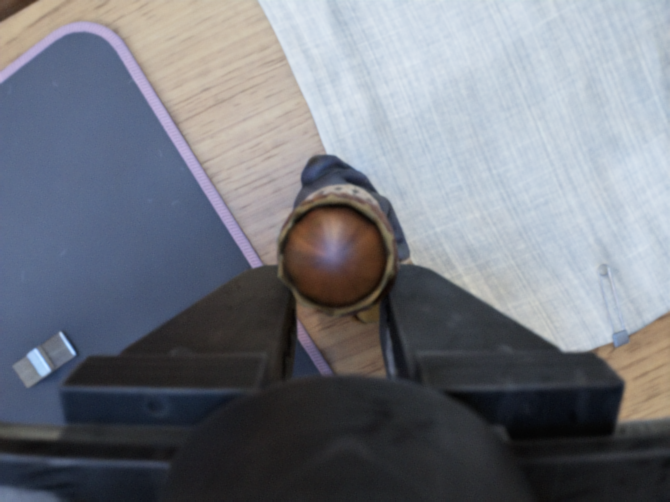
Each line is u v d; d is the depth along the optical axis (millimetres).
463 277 235
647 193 230
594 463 74
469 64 225
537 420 84
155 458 75
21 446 77
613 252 233
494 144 229
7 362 245
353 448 54
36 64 229
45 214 236
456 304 133
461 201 232
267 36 228
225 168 235
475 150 230
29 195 236
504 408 83
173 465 69
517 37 224
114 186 234
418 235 234
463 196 232
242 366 90
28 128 232
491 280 234
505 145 229
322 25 224
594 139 228
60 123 232
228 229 235
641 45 223
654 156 227
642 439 77
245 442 59
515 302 236
